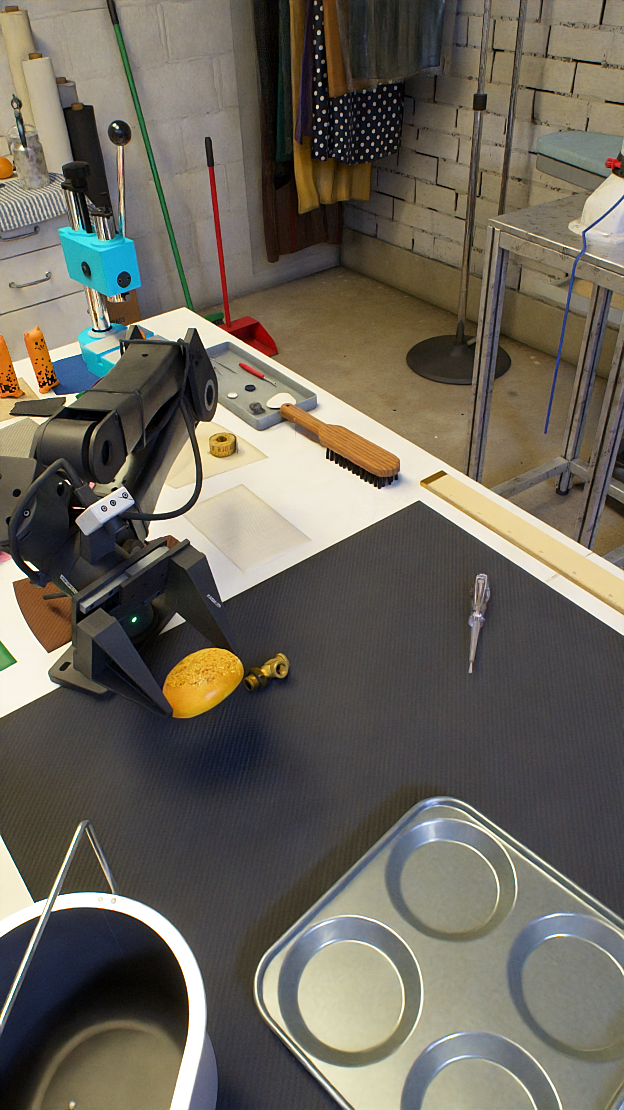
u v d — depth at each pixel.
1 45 2.722
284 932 0.618
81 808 0.709
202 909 0.635
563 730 0.753
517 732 0.753
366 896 0.622
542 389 3.054
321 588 0.917
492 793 0.704
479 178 3.187
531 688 0.793
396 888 0.636
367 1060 0.537
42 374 1.286
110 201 2.992
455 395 3.045
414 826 0.667
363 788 0.714
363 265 3.980
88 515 0.610
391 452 1.130
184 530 1.013
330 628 0.868
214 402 0.964
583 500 1.870
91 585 0.640
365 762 0.735
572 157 2.237
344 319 3.612
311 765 0.735
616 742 0.740
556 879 0.624
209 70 3.205
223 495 1.066
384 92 3.089
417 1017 0.554
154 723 0.779
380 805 0.700
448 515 1.014
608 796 0.697
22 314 2.651
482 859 0.656
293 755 0.744
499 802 0.697
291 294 3.857
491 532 0.984
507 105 2.934
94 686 0.804
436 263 3.565
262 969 0.577
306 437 1.170
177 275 3.596
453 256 3.484
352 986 0.584
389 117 3.155
